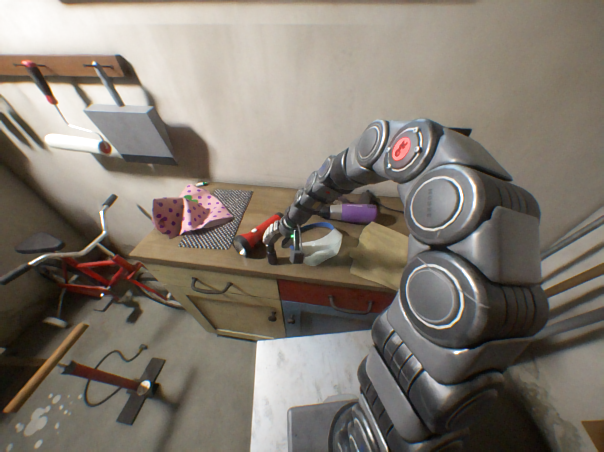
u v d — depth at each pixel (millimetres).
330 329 873
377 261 608
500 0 466
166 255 637
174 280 730
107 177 1025
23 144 951
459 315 103
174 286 766
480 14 485
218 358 1116
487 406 114
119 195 1105
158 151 793
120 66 648
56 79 725
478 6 477
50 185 1126
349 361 558
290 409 352
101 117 703
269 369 543
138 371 1068
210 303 855
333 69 600
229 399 991
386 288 567
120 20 586
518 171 728
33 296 1224
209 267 621
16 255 1137
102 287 1153
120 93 729
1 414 938
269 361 556
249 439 894
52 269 1303
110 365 1086
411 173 150
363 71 593
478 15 487
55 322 1155
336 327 848
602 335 736
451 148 129
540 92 569
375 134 196
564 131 624
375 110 658
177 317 1272
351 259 630
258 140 783
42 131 886
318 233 710
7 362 938
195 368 1081
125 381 894
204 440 890
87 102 769
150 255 636
